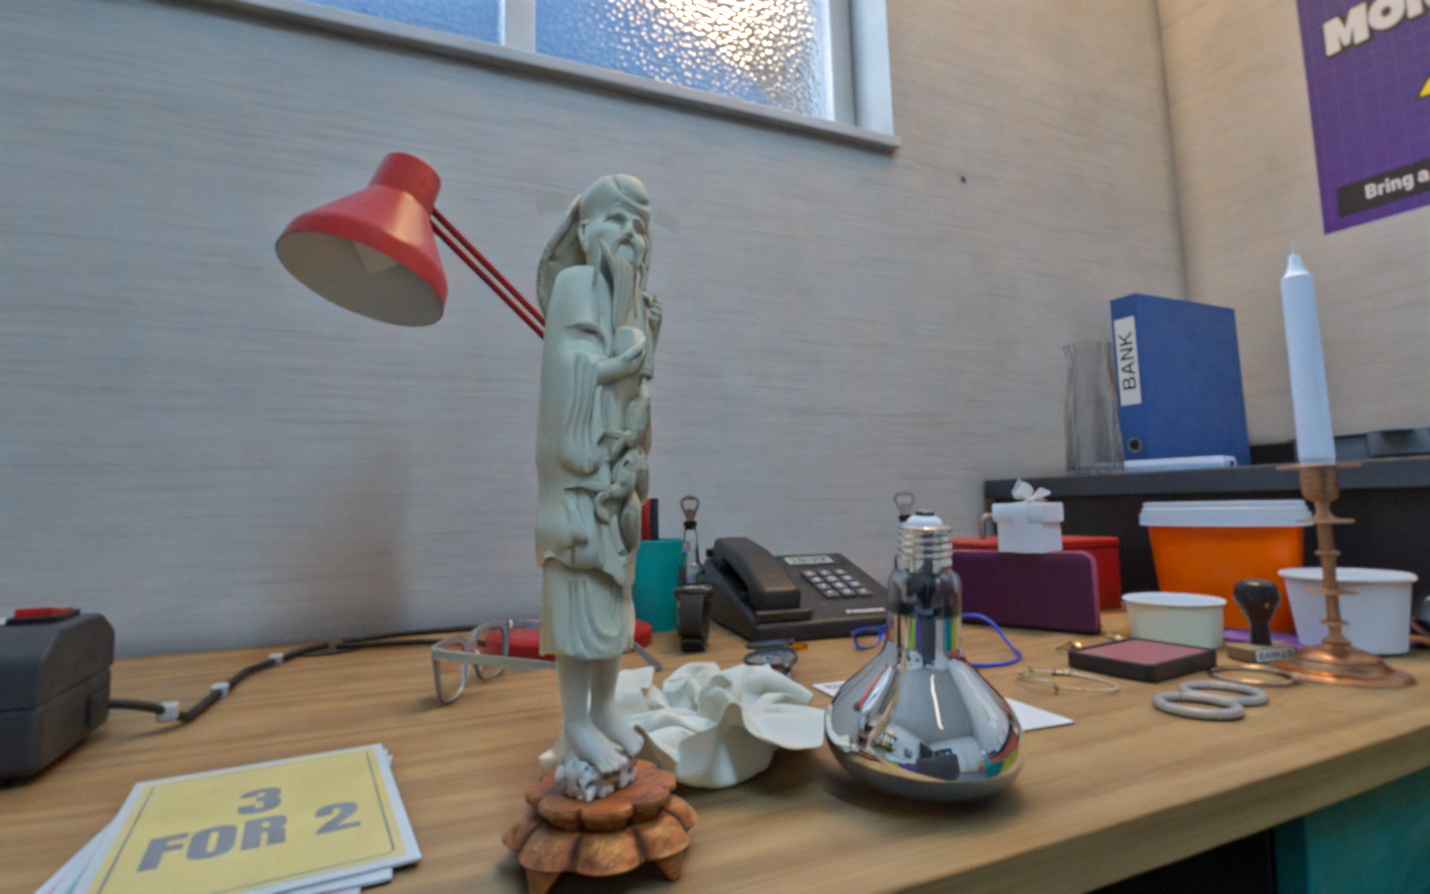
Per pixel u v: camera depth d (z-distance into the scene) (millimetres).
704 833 303
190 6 799
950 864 272
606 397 280
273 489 784
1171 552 752
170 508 744
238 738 444
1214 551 721
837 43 1302
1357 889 404
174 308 764
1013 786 344
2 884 264
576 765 272
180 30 792
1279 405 1319
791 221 1096
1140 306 1218
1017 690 517
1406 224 1149
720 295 1033
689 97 1024
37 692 367
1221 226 1419
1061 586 732
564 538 270
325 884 261
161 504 742
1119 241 1406
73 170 740
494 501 877
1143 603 661
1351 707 453
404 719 479
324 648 725
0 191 713
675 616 806
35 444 705
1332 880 395
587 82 978
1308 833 389
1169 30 1522
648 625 748
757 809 326
